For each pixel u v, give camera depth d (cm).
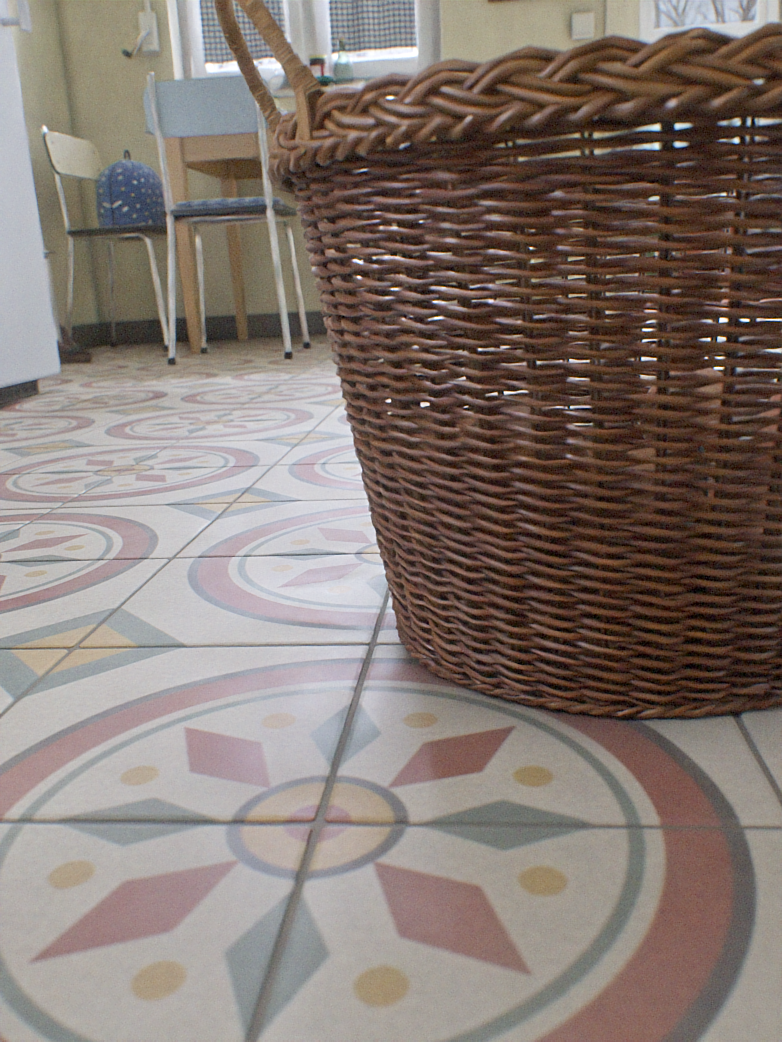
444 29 361.9
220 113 266.3
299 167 46.4
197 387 216.6
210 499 101.5
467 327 42.0
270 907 34.6
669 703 47.4
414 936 32.7
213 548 82.5
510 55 36.5
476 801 40.8
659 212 37.1
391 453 50.4
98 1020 29.7
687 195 36.7
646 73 34.7
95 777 44.6
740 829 38.0
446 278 41.6
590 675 47.4
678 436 41.5
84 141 358.6
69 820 41.3
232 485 108.0
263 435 142.4
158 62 374.9
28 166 211.3
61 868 37.7
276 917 34.1
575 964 31.0
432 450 46.4
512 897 34.4
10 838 39.9
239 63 52.8
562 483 43.5
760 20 610.3
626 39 35.1
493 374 42.4
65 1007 30.3
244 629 62.7
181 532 88.5
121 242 371.5
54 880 36.9
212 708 51.2
